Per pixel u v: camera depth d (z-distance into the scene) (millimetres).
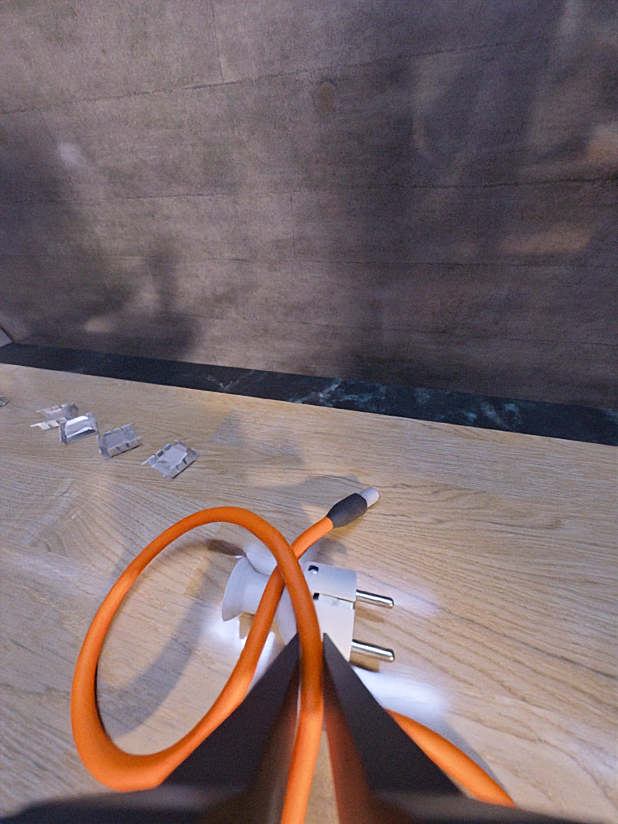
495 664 119
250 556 157
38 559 159
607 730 104
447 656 121
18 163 245
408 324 251
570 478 194
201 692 115
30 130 226
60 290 326
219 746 52
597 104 150
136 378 321
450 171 181
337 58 162
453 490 189
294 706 77
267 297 268
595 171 165
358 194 200
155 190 232
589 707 109
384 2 146
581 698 111
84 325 354
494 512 175
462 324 240
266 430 242
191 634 130
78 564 156
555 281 204
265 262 247
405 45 153
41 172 245
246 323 292
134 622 134
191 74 182
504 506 178
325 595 111
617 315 208
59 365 351
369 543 161
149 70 185
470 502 181
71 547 164
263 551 159
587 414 250
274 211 220
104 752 96
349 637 101
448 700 111
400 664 120
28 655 125
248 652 98
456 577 146
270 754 55
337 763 65
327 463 210
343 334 273
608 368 233
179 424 251
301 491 191
